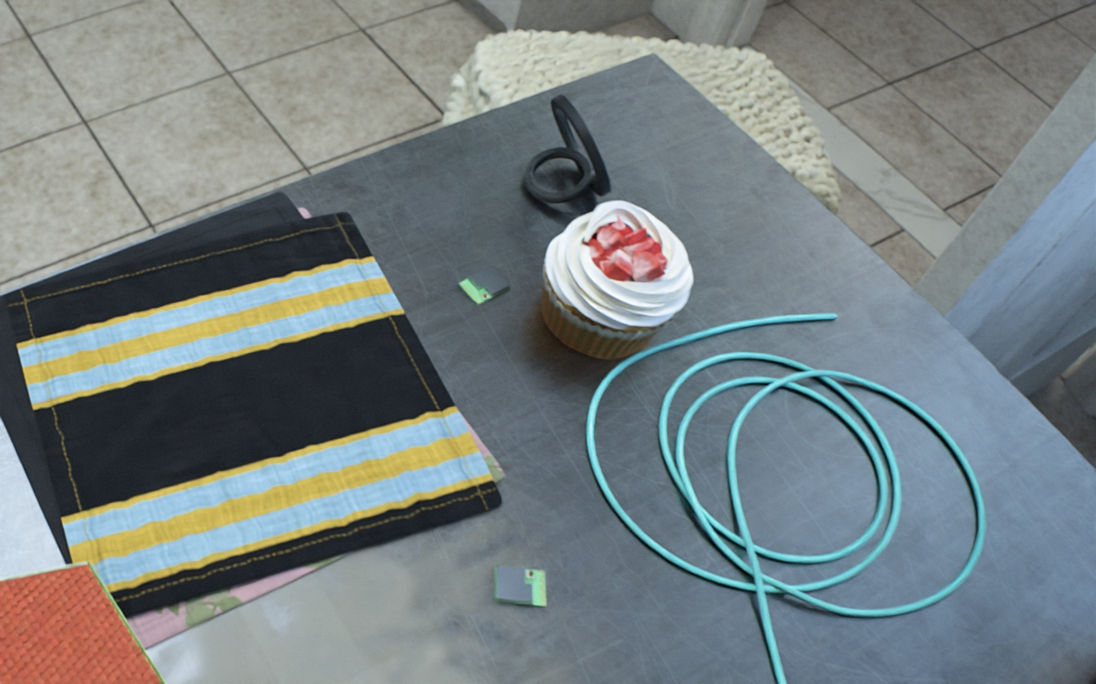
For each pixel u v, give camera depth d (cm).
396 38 199.0
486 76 163.3
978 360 46.1
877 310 47.8
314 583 40.4
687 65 170.9
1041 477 42.6
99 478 42.8
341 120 185.6
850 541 41.1
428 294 48.4
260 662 38.6
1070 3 211.0
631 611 39.6
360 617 39.6
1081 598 39.3
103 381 45.5
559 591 40.1
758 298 48.2
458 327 47.3
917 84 192.9
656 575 40.4
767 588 39.7
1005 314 88.8
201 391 45.1
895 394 44.8
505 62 165.0
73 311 47.7
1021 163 64.8
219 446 43.6
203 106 188.1
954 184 177.2
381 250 50.0
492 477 42.8
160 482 42.6
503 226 50.8
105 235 170.5
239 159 180.1
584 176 50.9
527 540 41.4
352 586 40.3
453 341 46.9
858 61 196.6
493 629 39.3
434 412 44.3
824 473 42.9
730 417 44.5
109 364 46.0
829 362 46.1
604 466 43.2
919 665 38.0
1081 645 38.2
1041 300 93.2
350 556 41.1
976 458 43.2
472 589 40.2
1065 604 39.2
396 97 189.1
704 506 42.1
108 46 198.4
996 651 38.2
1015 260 73.3
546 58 166.6
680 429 43.9
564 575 40.5
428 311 47.9
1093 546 40.6
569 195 50.7
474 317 47.7
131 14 204.1
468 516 41.8
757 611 39.5
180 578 40.2
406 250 50.0
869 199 174.7
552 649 38.8
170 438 43.8
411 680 38.2
